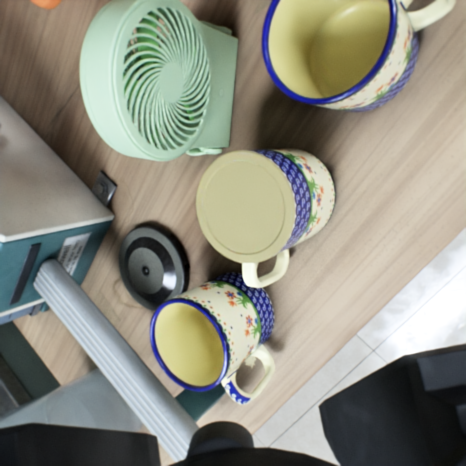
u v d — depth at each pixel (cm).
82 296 43.0
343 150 33.9
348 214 34.6
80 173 51.1
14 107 55.6
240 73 37.4
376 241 33.8
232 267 41.7
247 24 36.2
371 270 34.5
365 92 25.4
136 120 28.1
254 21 35.8
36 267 44.8
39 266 45.1
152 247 44.9
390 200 32.7
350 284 35.6
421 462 8.3
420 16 27.7
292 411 144.2
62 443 9.0
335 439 12.9
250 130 37.9
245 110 37.8
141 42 28.5
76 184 49.9
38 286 45.2
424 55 29.7
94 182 50.1
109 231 50.3
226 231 30.8
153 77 28.6
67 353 59.6
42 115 52.9
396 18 22.5
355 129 33.1
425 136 30.6
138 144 28.8
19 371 85.5
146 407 39.4
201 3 38.2
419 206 31.6
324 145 34.6
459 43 28.4
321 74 33.0
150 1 27.0
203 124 34.7
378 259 34.0
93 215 47.0
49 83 51.1
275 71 26.9
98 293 53.5
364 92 25.3
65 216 44.4
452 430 6.8
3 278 42.0
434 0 28.7
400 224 32.6
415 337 117.8
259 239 29.4
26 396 80.4
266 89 36.4
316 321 37.9
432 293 113.3
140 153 29.6
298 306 38.6
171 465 5.3
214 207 31.0
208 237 31.6
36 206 43.3
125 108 27.0
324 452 140.5
